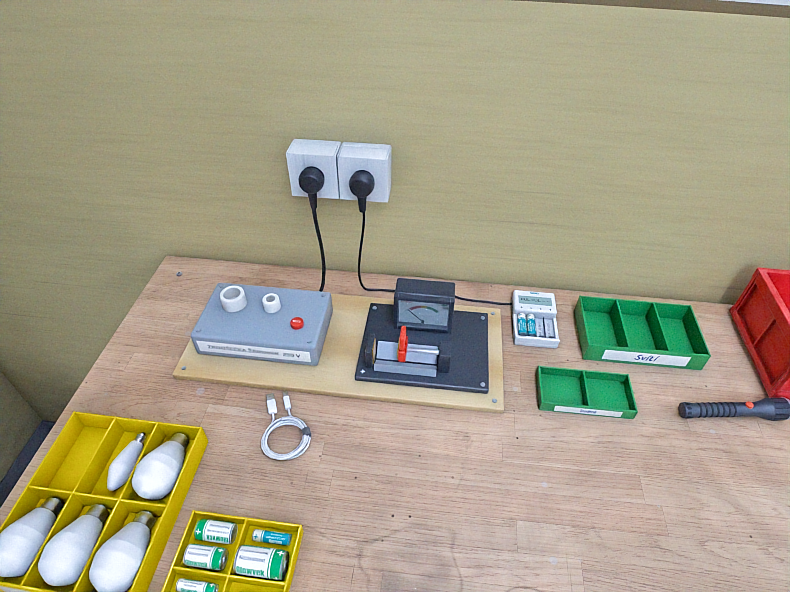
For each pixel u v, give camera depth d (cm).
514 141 82.4
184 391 83.5
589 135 80.1
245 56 77.9
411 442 77.4
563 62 73.1
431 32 72.4
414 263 102.7
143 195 98.8
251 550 62.8
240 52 77.5
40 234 109.4
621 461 75.3
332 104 81.6
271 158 89.8
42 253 113.5
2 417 153.2
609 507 70.4
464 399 81.5
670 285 98.8
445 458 75.6
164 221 102.8
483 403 81.0
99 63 81.2
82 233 107.7
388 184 85.9
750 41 68.1
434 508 70.2
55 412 164.9
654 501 71.0
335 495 71.4
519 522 68.9
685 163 81.3
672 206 87.0
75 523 63.5
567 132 80.2
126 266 113.1
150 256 110.1
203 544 66.2
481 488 72.3
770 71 70.3
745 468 74.5
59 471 73.0
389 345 85.9
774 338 83.4
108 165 94.8
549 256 97.5
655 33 69.0
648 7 66.9
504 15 69.8
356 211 95.6
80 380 149.1
